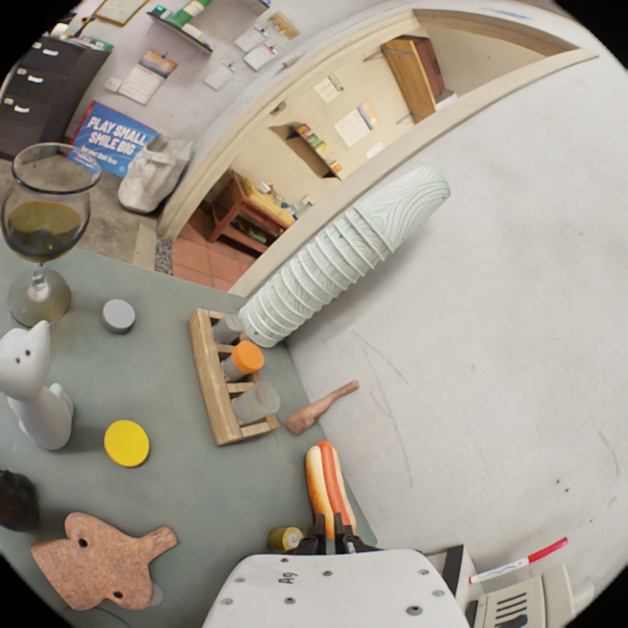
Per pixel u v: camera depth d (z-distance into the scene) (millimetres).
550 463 153
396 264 323
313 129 1549
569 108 132
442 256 286
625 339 115
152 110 880
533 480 160
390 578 54
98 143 785
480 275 253
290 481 222
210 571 95
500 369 223
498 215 243
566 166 169
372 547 97
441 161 298
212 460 174
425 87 1100
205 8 374
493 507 179
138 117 863
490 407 221
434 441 251
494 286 241
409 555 70
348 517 194
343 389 251
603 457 101
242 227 1785
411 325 297
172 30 421
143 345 187
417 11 372
